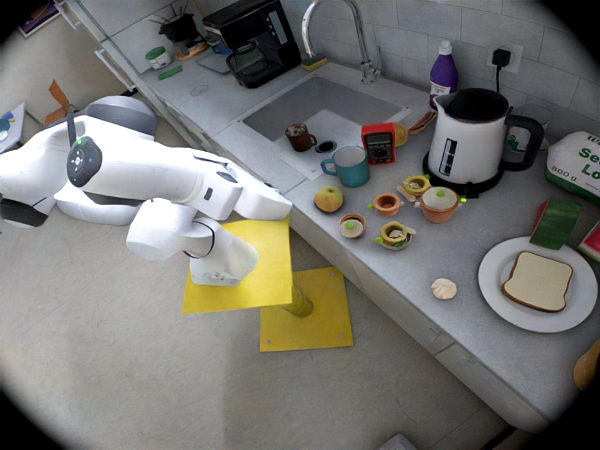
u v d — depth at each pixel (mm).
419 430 1086
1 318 2153
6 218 583
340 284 1534
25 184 475
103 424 1436
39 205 617
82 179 316
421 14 715
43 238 2579
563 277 489
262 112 1125
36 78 3076
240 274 874
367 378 1261
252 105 1139
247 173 535
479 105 520
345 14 920
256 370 1414
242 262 860
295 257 1716
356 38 976
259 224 993
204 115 1201
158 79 1599
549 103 631
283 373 1372
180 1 1621
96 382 1600
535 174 643
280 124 1205
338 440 1145
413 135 816
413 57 856
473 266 574
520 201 619
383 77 1011
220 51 1498
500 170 656
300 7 1055
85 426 1450
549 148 595
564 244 523
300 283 1601
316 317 1472
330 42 1098
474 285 553
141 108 411
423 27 744
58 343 1841
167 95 1429
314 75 1140
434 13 684
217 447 1245
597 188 513
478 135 532
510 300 513
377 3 789
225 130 1092
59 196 652
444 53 682
